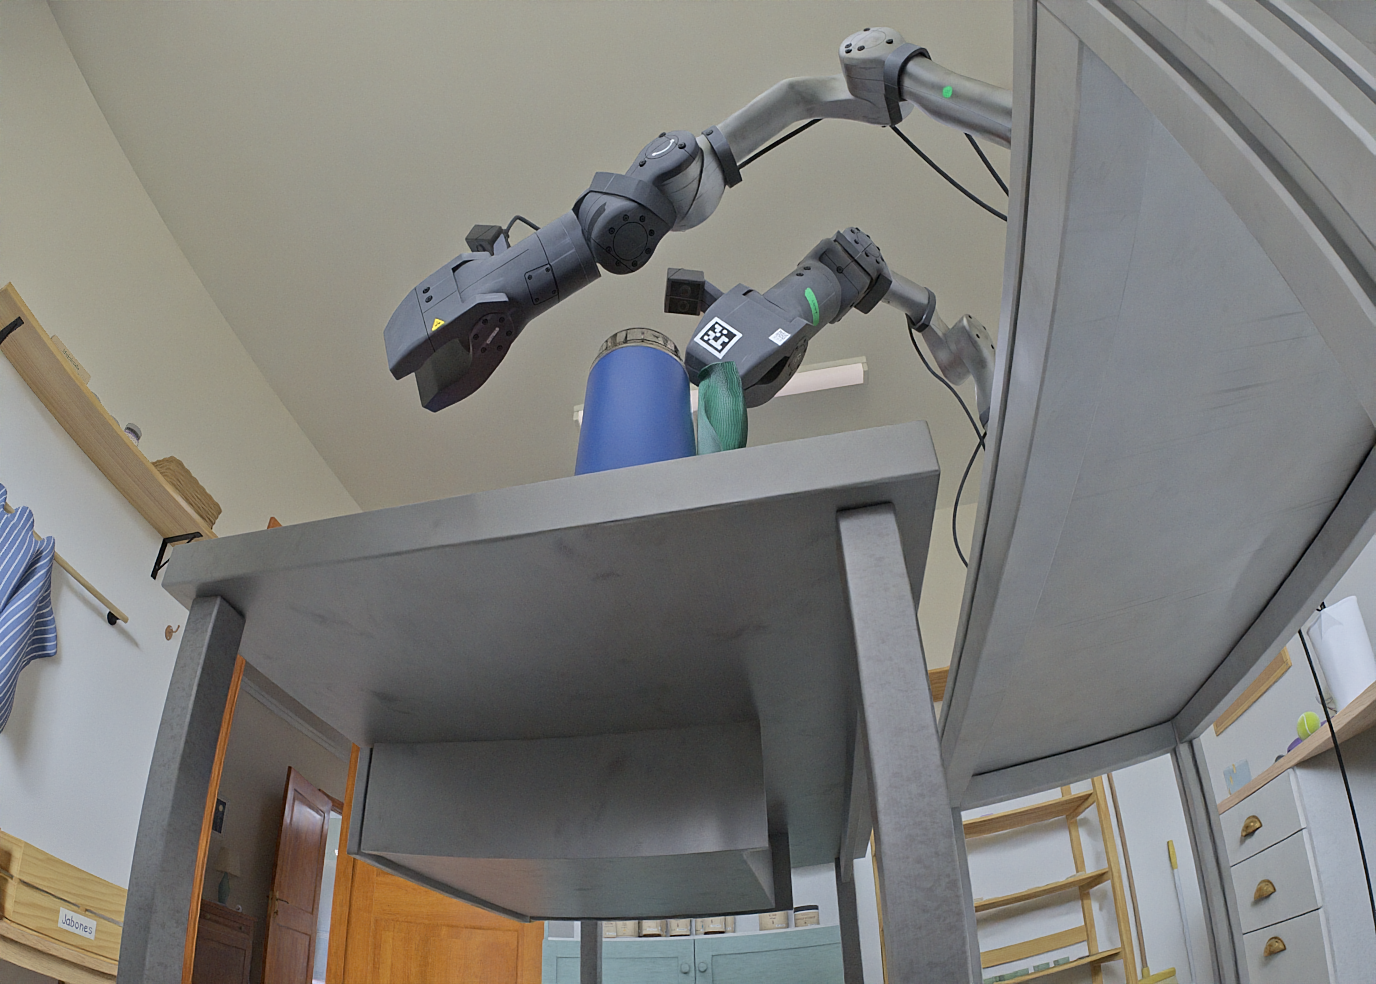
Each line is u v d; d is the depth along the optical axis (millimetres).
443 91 1839
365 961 2459
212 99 1716
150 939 342
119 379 1789
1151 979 1973
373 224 2149
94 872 1368
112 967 1052
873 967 2362
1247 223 117
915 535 464
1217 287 292
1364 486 405
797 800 945
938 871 310
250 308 2342
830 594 516
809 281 722
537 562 472
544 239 617
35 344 1296
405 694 641
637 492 450
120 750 1600
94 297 1672
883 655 380
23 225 1347
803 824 1063
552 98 1891
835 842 1195
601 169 2077
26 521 1305
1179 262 283
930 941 291
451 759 726
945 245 2301
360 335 2495
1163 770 2473
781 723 708
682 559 474
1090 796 2226
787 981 2129
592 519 445
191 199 1961
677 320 2534
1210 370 336
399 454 3002
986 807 2611
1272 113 98
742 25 1752
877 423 2965
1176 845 2284
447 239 2223
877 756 350
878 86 591
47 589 1386
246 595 504
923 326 920
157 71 1596
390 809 703
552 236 617
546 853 652
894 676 372
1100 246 236
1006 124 494
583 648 567
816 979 2114
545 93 1878
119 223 1774
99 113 1624
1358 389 89
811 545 467
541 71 1826
